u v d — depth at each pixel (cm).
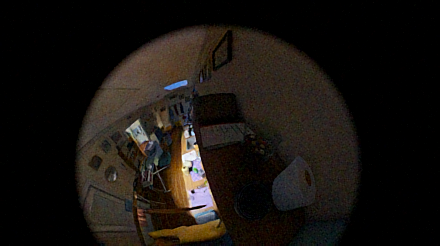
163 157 251.6
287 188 9.8
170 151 266.1
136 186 100.5
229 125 29.9
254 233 10.6
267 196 12.8
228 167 20.2
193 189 98.6
